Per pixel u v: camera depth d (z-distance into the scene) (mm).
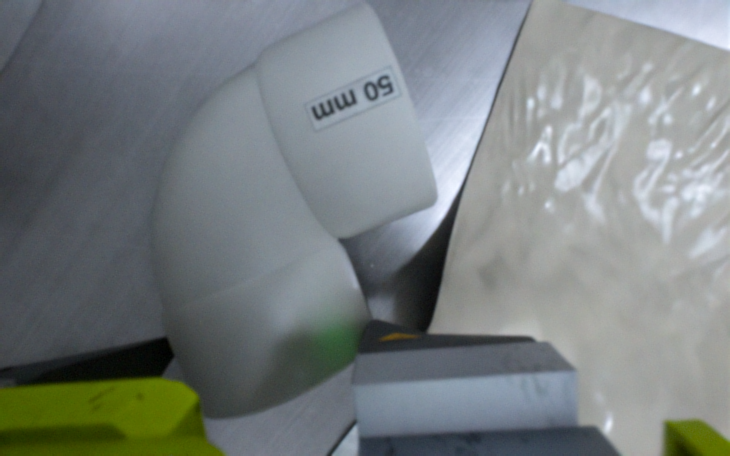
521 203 164
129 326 197
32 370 92
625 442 127
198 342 115
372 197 115
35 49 188
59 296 200
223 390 116
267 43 176
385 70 100
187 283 116
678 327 149
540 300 141
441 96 169
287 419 192
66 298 200
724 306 155
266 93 108
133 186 190
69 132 191
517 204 164
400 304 180
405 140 105
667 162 159
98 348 200
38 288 201
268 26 175
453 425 65
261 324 113
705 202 159
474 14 165
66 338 202
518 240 158
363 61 102
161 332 196
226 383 115
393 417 65
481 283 143
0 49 183
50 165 193
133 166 189
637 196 162
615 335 141
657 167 160
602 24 156
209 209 112
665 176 160
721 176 157
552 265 153
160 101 184
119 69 185
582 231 161
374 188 113
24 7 179
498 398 64
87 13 184
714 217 159
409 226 176
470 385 64
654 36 154
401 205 121
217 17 177
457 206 173
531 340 79
